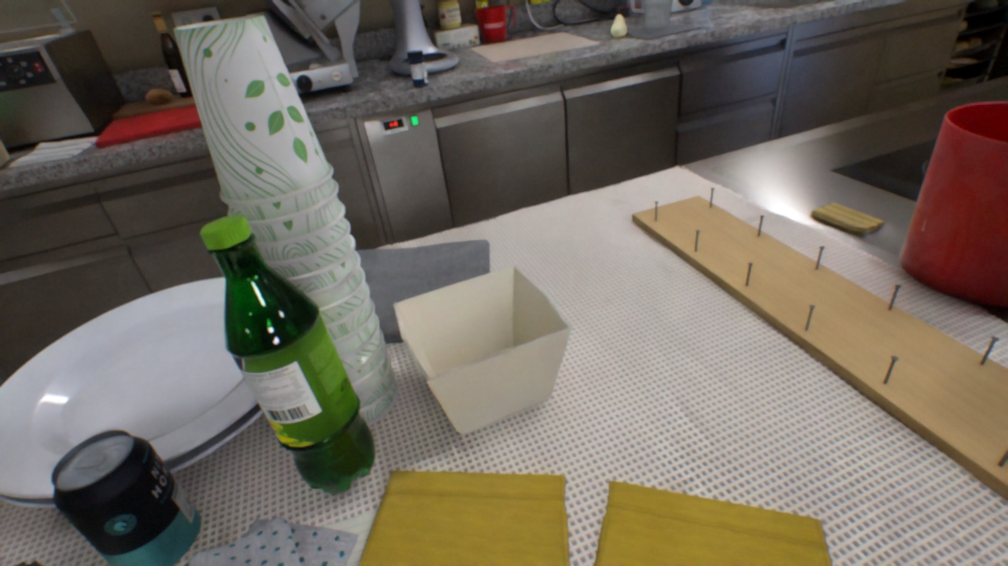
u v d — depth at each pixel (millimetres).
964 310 511
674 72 1934
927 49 2345
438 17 2111
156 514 353
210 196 1550
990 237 481
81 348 562
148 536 352
